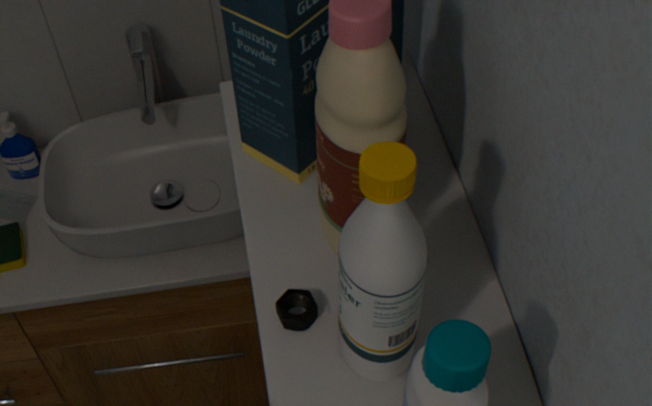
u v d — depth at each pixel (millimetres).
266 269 684
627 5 337
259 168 753
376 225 477
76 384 1727
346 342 580
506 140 541
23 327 1553
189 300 1452
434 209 663
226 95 827
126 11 1428
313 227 693
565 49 416
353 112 528
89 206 1530
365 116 524
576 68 406
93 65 1533
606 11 359
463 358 418
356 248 499
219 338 1550
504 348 571
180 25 1445
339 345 611
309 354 623
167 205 1472
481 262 619
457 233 642
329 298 647
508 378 557
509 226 565
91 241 1376
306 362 620
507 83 519
